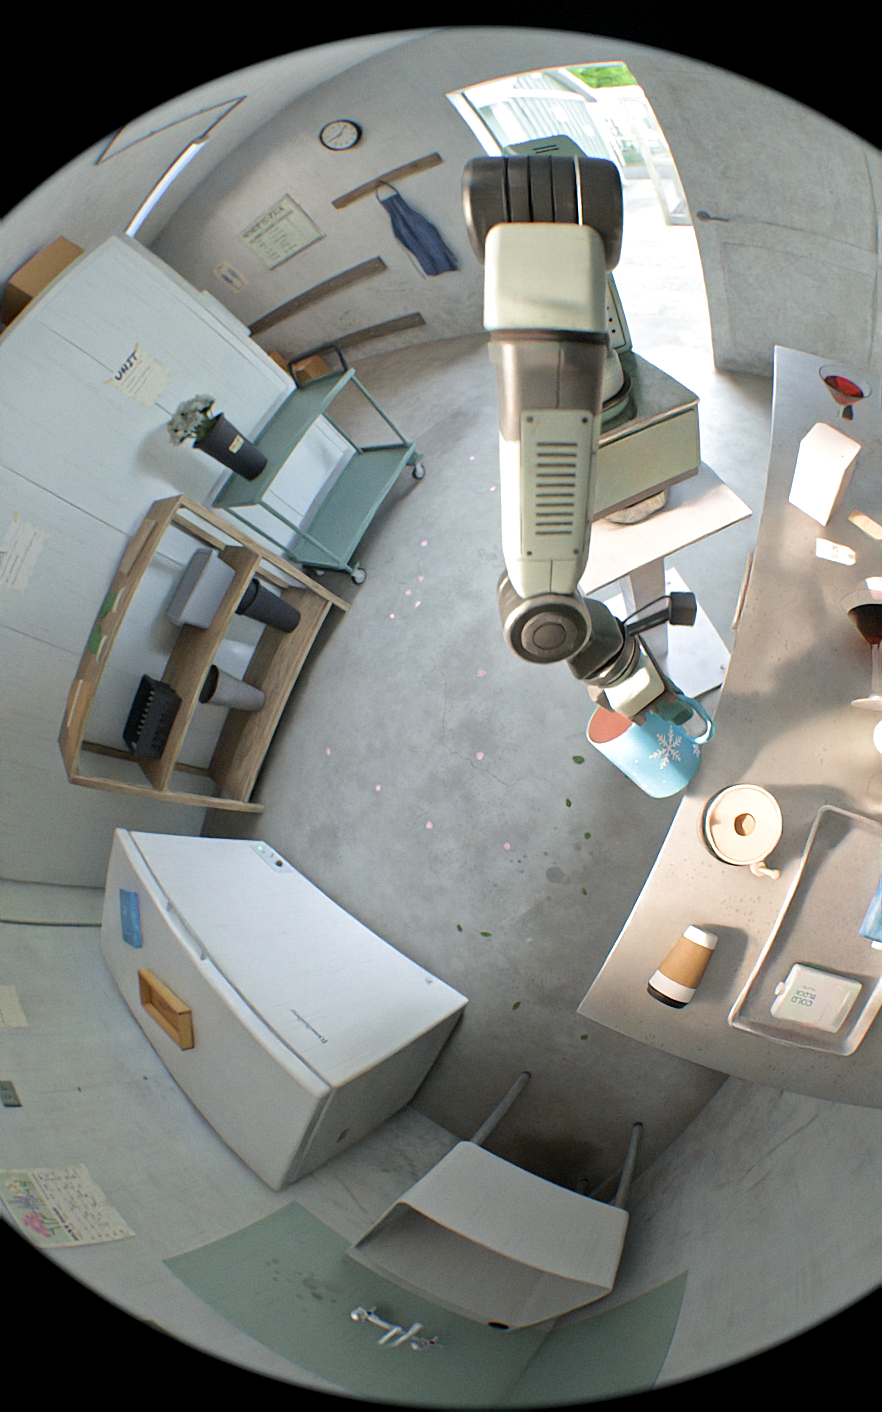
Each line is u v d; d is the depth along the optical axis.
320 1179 0.816
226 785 2.076
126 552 1.330
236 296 2.302
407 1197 0.557
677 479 0.653
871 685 0.466
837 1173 0.243
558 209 0.117
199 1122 0.808
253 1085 0.752
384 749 1.871
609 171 0.087
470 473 2.090
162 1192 0.419
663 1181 0.783
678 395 0.494
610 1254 0.412
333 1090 0.745
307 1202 0.685
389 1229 0.634
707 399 1.638
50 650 1.227
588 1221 0.547
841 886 0.427
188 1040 0.849
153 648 1.705
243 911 1.314
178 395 1.264
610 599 1.606
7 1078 0.347
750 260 0.869
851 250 0.458
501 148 0.844
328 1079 0.759
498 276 0.153
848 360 1.072
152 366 1.071
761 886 0.480
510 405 0.211
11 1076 0.370
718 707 0.562
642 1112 1.074
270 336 2.941
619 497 0.655
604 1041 1.225
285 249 1.745
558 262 0.143
